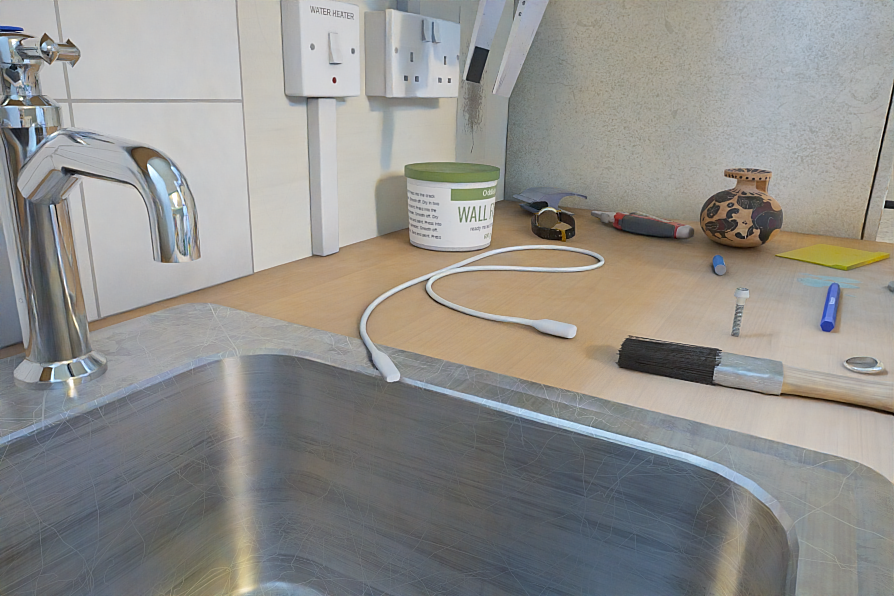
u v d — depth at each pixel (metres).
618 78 0.941
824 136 0.836
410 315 0.510
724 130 0.891
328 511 0.442
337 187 0.678
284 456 0.447
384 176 0.776
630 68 0.930
